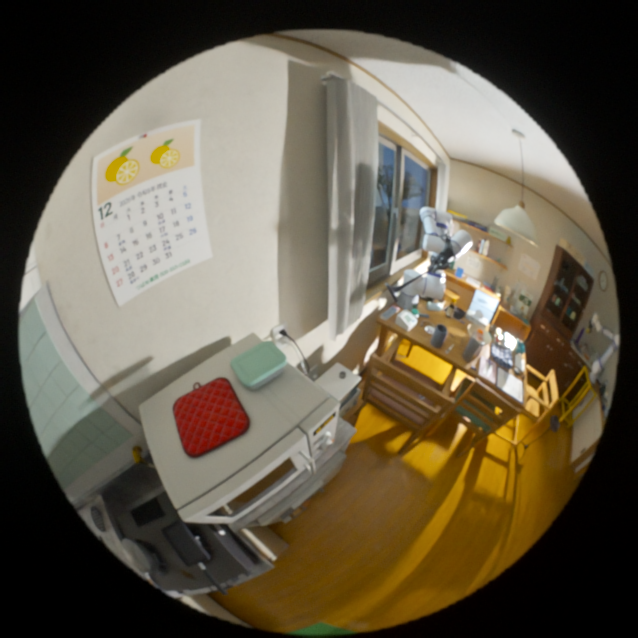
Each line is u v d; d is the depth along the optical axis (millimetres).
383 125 574
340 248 722
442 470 1107
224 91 161
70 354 185
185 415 389
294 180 517
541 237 1044
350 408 1144
